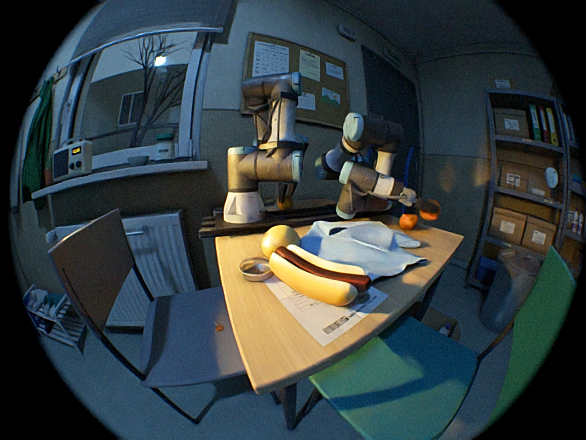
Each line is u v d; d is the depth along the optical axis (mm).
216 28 492
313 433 283
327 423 328
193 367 267
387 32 1067
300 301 207
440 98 1294
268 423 328
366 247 312
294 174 428
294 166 417
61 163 219
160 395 183
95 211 470
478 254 926
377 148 437
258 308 191
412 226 459
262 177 447
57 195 287
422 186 1768
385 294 210
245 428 286
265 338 147
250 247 368
